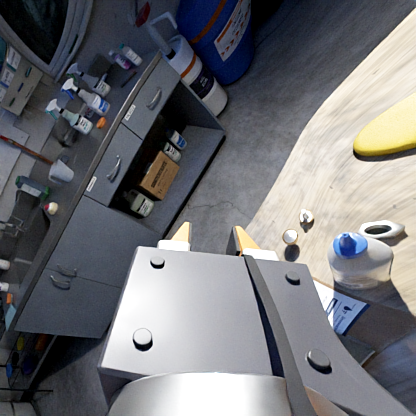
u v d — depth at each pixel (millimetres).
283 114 1535
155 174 1911
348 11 1508
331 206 461
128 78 1356
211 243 1710
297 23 1699
